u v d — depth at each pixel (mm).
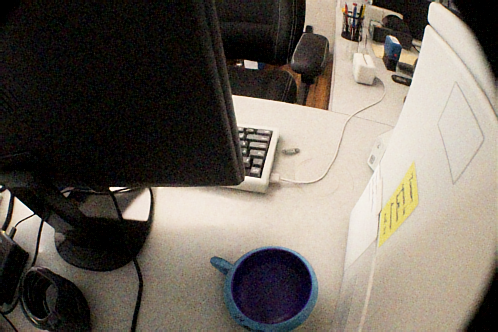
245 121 497
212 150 225
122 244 348
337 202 367
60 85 128
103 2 89
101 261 333
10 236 346
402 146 179
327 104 1616
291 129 470
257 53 891
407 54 655
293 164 420
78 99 143
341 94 526
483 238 54
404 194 157
